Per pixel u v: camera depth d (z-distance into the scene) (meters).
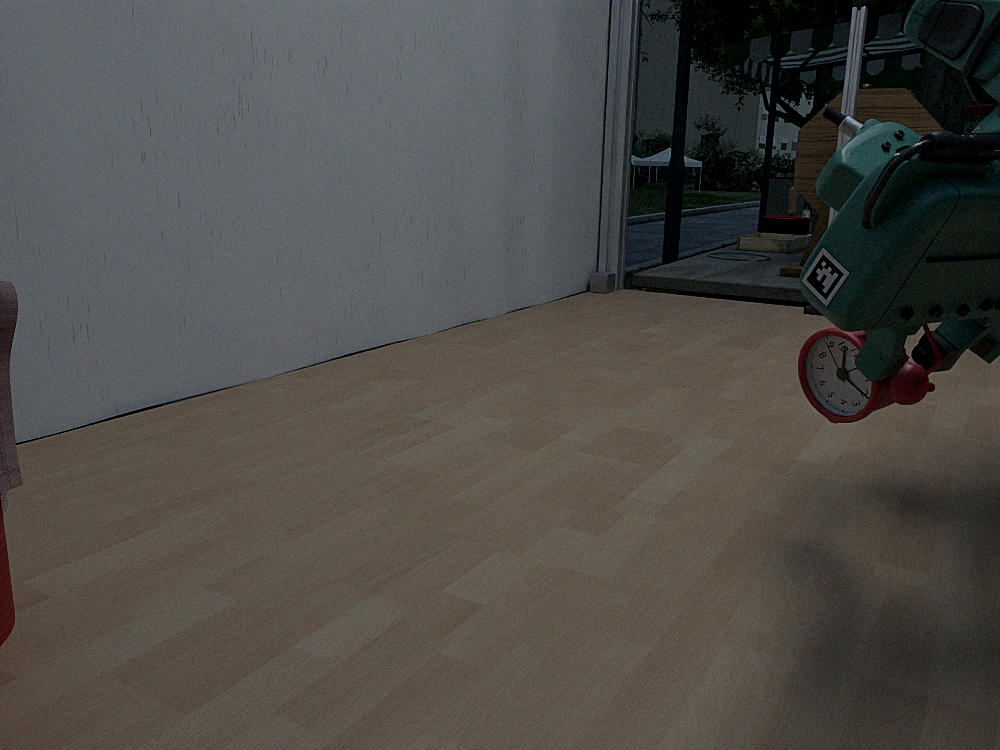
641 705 0.389
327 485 0.640
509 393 0.906
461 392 0.905
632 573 0.514
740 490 0.650
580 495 0.633
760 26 26.900
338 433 0.761
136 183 0.782
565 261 1.544
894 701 0.396
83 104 0.726
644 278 1.734
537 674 0.411
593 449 0.735
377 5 1.024
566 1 1.406
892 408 0.884
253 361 0.925
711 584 0.503
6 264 0.687
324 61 0.958
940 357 0.452
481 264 1.298
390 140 1.079
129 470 0.661
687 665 0.421
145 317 0.810
